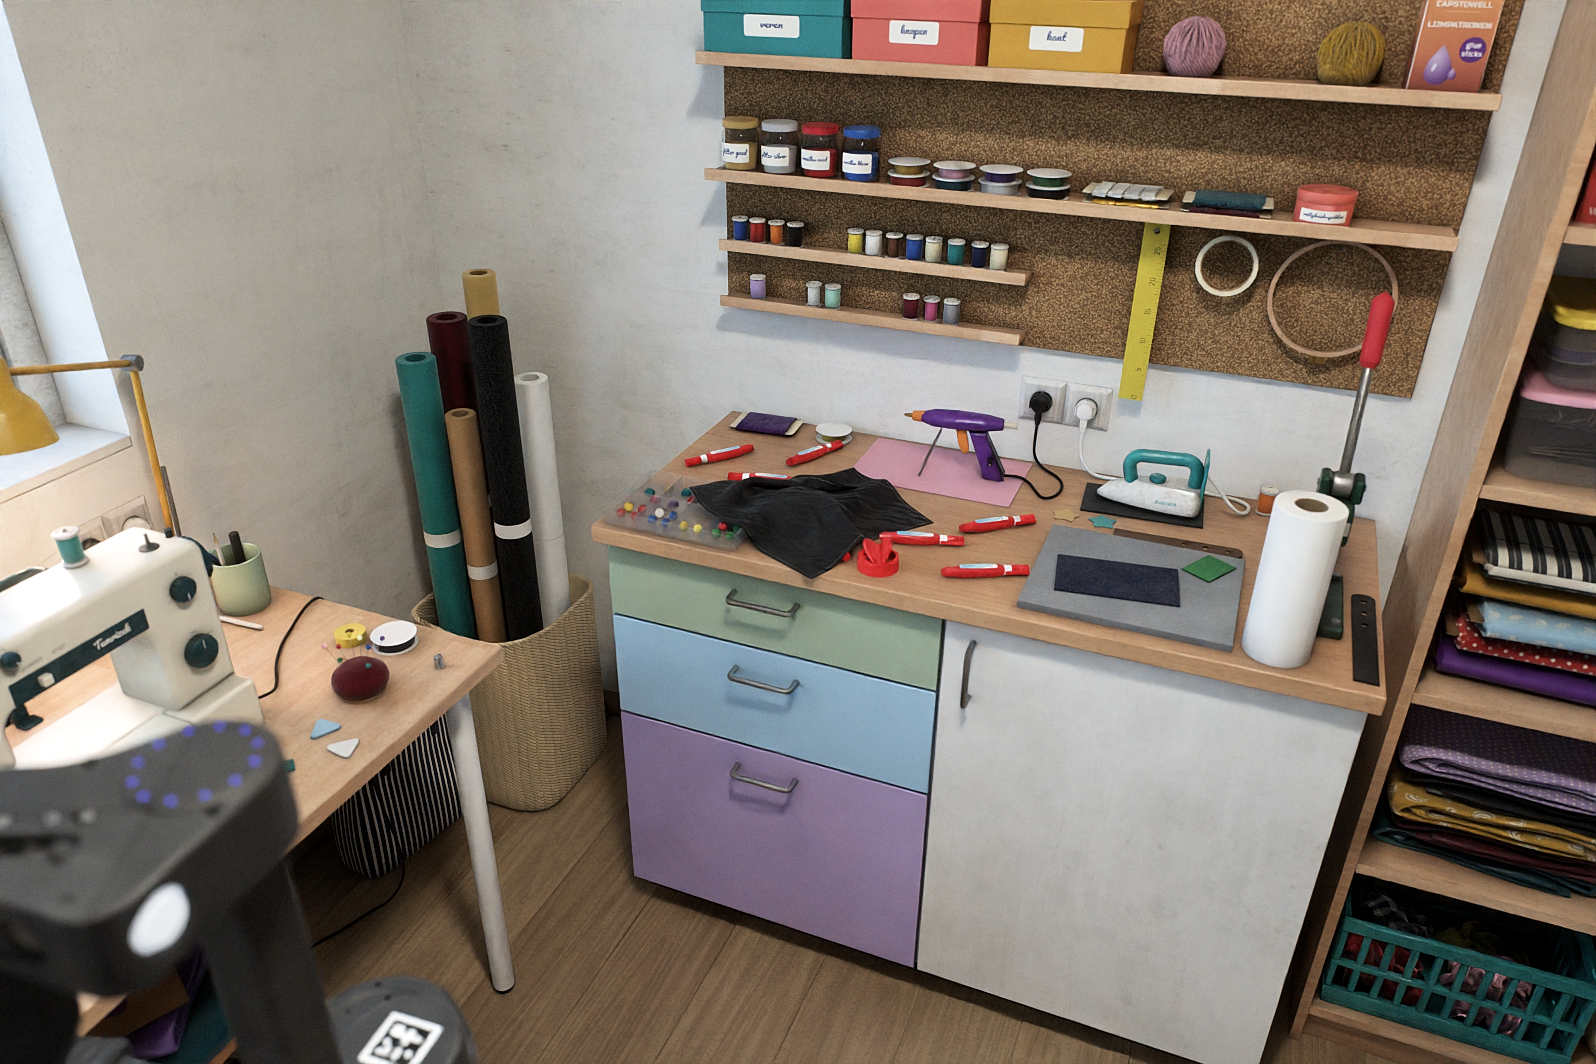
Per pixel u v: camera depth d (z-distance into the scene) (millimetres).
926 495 1994
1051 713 1729
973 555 1809
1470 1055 1928
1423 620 1630
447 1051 781
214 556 1851
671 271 2249
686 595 1906
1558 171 1376
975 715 1786
